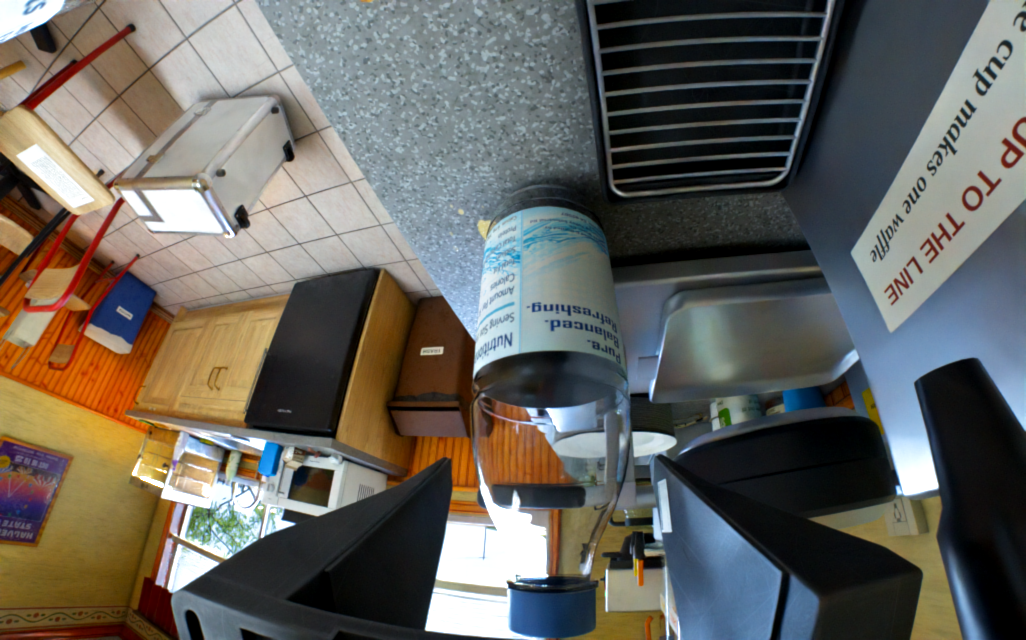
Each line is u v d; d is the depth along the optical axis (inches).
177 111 40.23
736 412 19.01
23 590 42.58
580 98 7.87
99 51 26.07
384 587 2.59
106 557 61.57
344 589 2.08
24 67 28.90
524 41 6.81
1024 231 2.49
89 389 67.25
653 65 6.18
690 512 3.15
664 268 11.60
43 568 47.49
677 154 8.72
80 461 61.71
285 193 55.07
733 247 11.59
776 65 6.33
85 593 54.04
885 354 5.30
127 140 43.00
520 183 10.14
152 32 30.30
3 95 32.04
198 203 32.12
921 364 4.36
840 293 6.74
